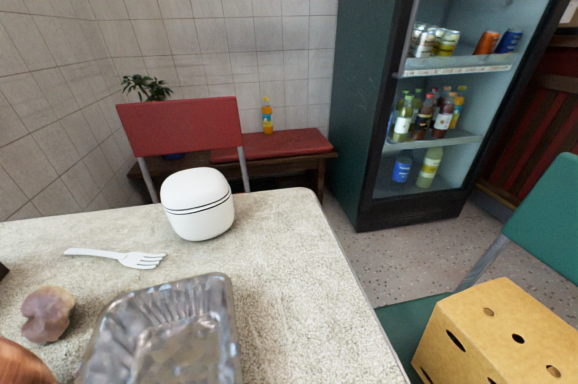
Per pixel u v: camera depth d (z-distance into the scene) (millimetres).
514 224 443
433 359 383
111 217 411
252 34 1292
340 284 290
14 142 688
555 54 1122
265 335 244
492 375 285
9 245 361
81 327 255
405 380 210
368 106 1088
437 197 1353
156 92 1126
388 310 536
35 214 724
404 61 849
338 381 210
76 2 1045
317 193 1531
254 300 276
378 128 1038
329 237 357
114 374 201
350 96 1258
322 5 1274
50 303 235
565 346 288
